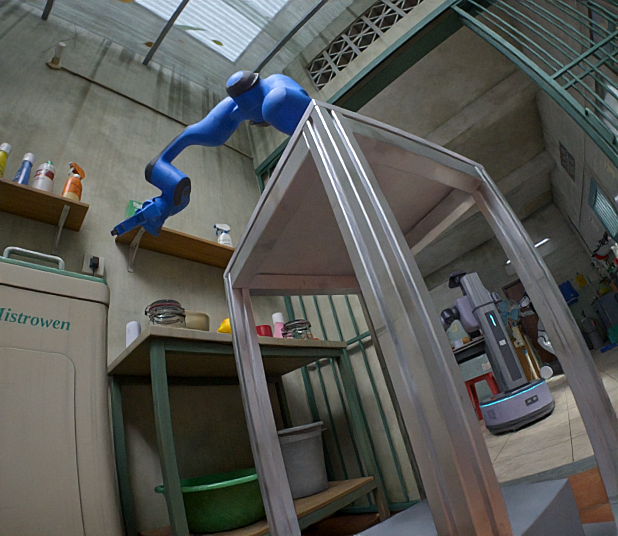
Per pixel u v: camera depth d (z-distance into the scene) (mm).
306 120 387
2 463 321
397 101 3280
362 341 1462
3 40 1157
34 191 903
